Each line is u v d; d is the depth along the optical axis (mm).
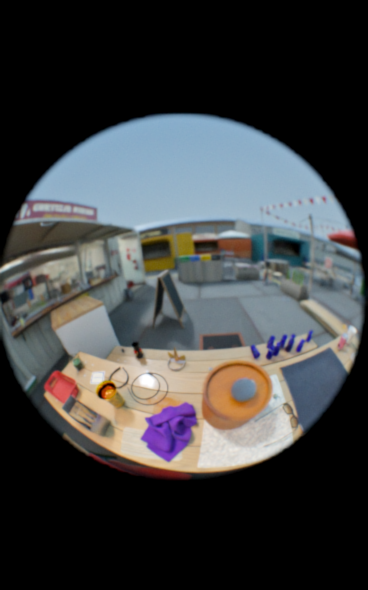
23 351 610
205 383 312
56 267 2950
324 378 224
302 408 180
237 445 170
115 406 344
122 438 212
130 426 278
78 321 967
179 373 557
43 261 2212
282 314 2097
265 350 904
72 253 3487
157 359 1015
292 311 2101
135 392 449
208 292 3813
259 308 2504
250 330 1883
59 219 772
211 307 2866
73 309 1091
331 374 205
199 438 236
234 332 1914
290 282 2712
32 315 964
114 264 3445
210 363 915
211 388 303
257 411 184
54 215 1125
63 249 2753
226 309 2687
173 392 456
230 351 1001
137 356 1006
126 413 335
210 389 300
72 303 1309
